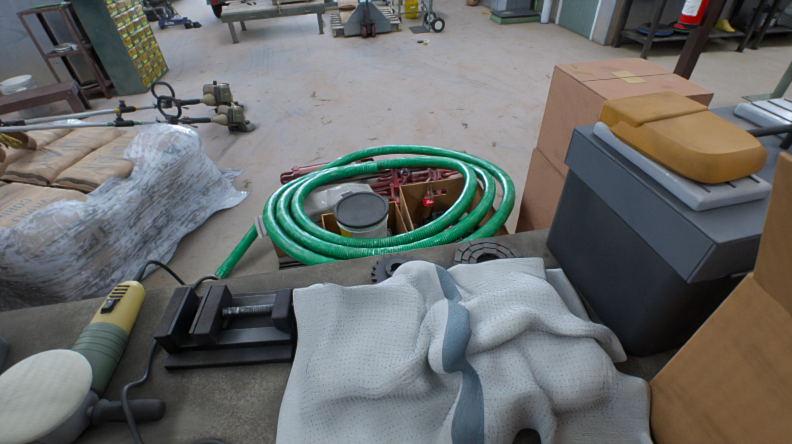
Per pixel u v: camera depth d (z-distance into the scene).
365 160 2.252
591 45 4.471
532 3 5.857
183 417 0.547
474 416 0.460
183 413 0.551
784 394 0.306
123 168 1.779
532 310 0.529
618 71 1.145
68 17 3.359
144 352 0.634
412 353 0.528
